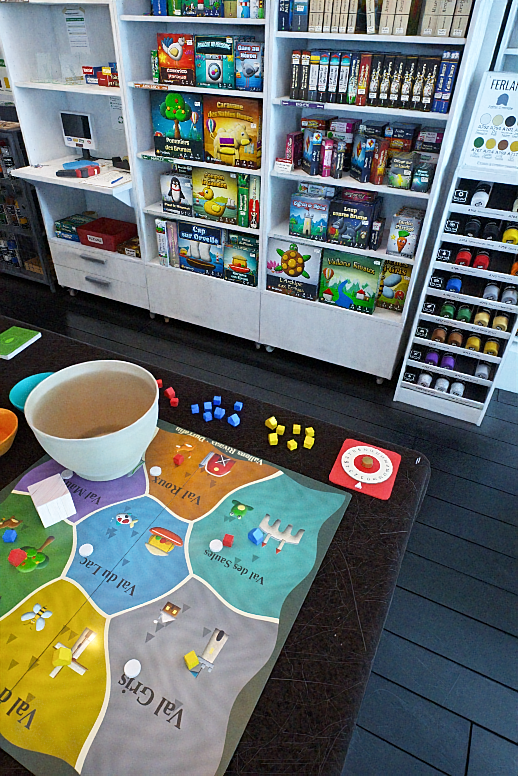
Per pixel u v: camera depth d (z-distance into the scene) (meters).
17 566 0.529
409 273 2.372
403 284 2.416
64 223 3.164
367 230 2.271
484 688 1.488
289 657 0.461
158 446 0.683
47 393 0.630
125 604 0.497
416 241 2.215
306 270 2.501
